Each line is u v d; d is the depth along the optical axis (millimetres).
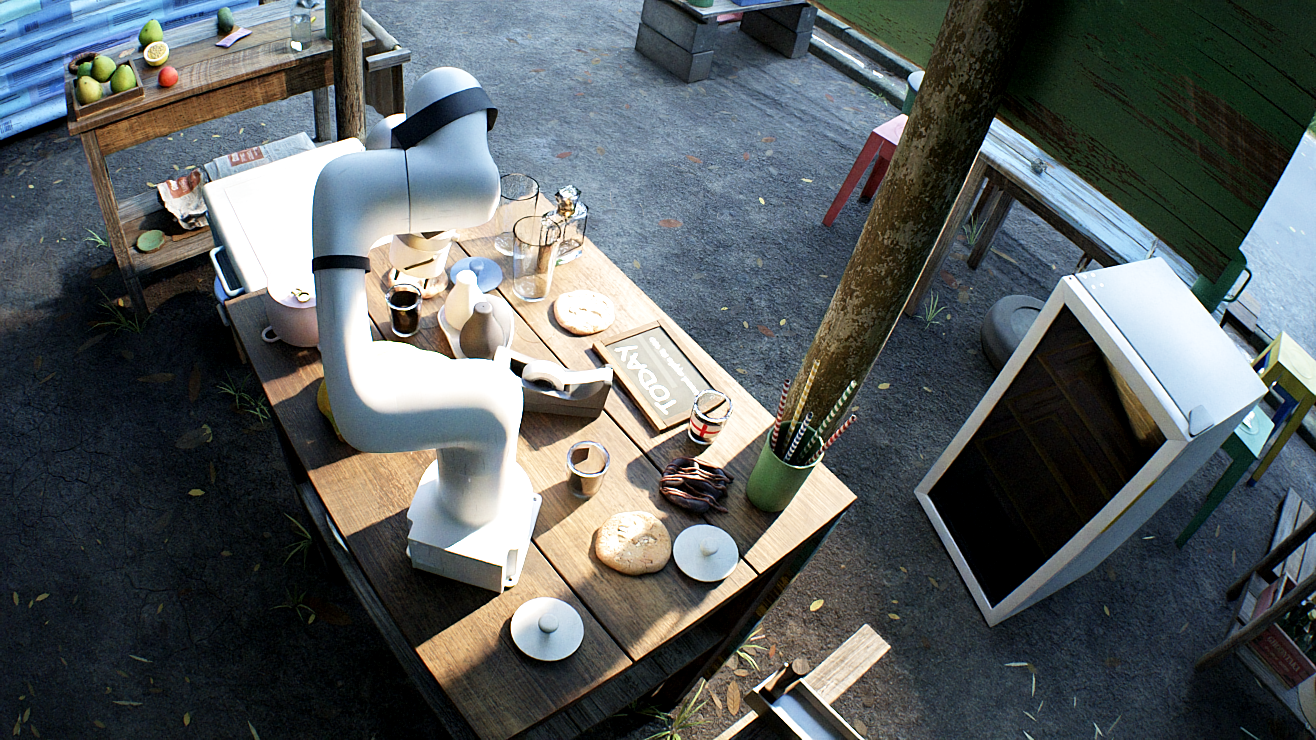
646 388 1056
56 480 1608
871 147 2713
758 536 908
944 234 2403
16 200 2363
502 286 1173
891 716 1528
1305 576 1751
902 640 1693
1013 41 602
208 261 2322
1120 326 1398
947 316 2656
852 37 4327
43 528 1492
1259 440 1751
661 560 856
